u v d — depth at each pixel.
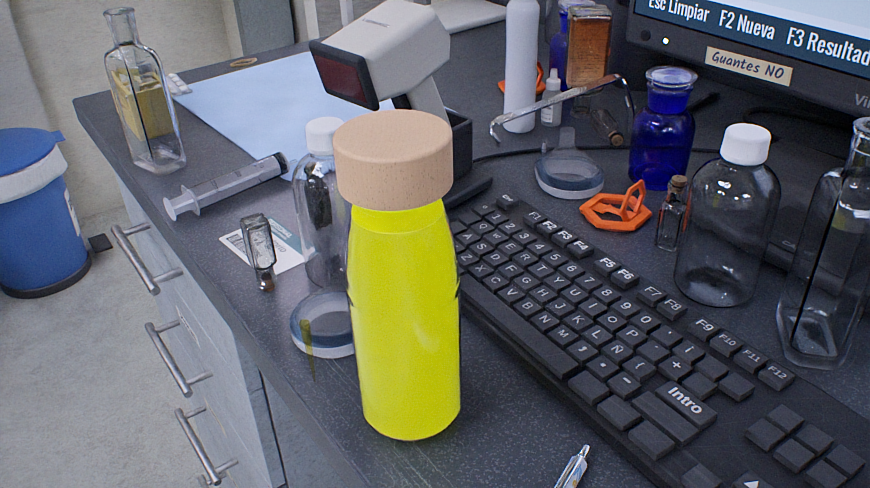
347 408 0.463
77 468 1.542
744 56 0.626
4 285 2.061
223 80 0.967
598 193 0.667
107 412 1.677
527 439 0.436
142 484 1.501
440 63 0.597
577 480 0.401
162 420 1.651
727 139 0.480
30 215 1.934
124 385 1.751
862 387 0.460
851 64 0.552
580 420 0.447
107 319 1.970
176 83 0.951
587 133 0.791
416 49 0.569
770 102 0.845
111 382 1.761
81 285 2.108
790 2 0.574
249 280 0.584
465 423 0.449
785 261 0.556
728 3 0.620
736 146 0.474
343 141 0.345
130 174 0.752
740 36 0.621
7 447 1.597
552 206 0.664
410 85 0.580
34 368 1.813
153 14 2.279
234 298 0.565
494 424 0.447
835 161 0.681
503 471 0.417
